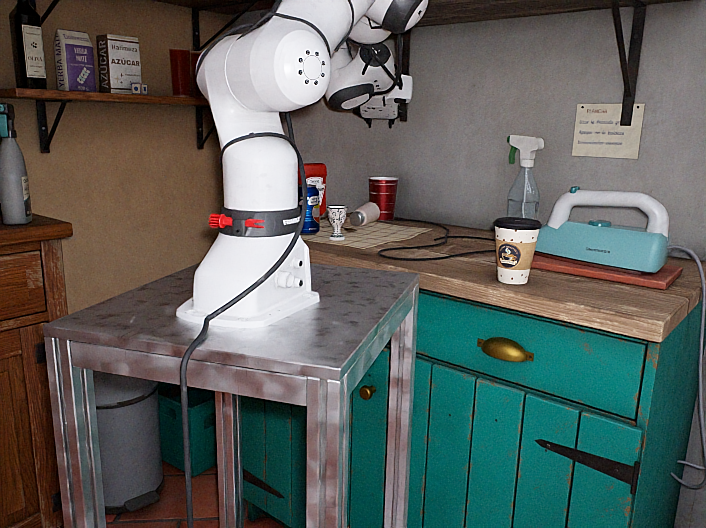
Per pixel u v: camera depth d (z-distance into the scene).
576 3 1.291
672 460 1.231
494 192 1.595
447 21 1.553
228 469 1.267
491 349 1.093
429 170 1.713
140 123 1.933
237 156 0.833
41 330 1.359
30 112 1.671
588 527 1.032
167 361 0.730
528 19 1.460
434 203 1.721
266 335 0.755
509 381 1.114
